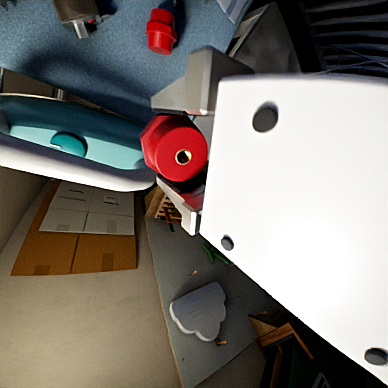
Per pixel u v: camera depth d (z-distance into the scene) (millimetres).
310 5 1374
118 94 203
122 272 639
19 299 376
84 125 172
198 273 814
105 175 150
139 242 828
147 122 243
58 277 493
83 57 162
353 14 1137
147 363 418
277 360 519
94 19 136
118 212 857
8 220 469
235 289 842
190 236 1062
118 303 530
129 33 167
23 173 524
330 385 406
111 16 149
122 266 653
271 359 526
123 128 205
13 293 377
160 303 608
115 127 198
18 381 225
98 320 454
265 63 291
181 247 923
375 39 1211
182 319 546
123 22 157
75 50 155
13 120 134
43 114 152
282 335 565
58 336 363
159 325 534
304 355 490
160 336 504
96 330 428
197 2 171
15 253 467
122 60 181
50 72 156
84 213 730
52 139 154
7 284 384
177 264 796
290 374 405
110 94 199
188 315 570
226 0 179
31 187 622
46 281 461
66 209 688
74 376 306
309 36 1041
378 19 574
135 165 215
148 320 531
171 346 474
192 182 96
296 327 555
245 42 252
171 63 206
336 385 411
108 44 165
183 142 74
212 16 187
